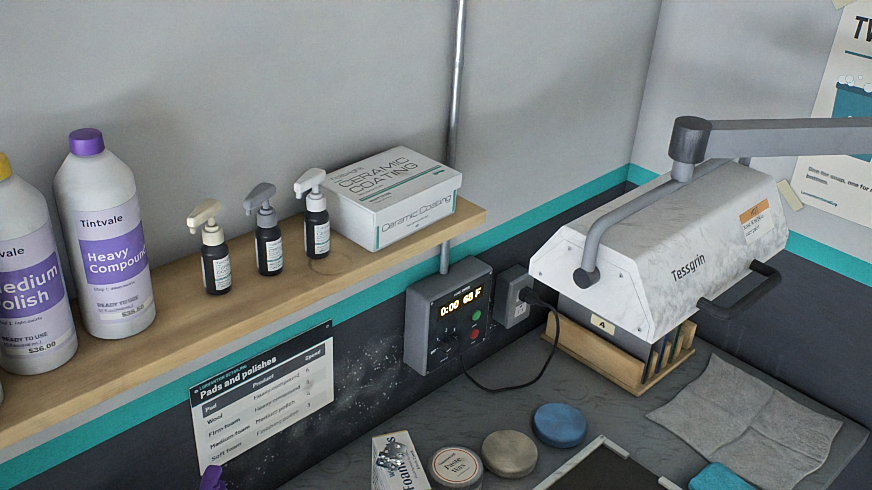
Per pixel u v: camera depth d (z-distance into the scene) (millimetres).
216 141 1060
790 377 1762
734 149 1085
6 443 831
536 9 1405
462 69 1310
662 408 1670
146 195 1021
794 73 1536
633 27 1643
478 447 1558
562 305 1812
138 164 995
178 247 1088
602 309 1058
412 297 1465
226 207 1116
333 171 1228
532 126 1541
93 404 885
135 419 1160
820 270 1630
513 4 1358
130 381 907
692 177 1123
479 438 1578
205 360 1206
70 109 909
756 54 1575
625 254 1004
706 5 1614
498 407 1653
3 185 798
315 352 1367
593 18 1534
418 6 1210
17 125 877
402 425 1596
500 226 1606
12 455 1044
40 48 861
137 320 948
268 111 1098
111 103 939
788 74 1544
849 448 1613
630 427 1626
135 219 898
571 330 1775
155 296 1022
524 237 1686
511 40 1393
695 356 1825
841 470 1603
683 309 1046
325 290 1069
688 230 1066
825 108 1514
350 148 1233
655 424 1637
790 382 1766
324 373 1407
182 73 986
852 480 1740
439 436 1576
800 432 1635
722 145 1079
